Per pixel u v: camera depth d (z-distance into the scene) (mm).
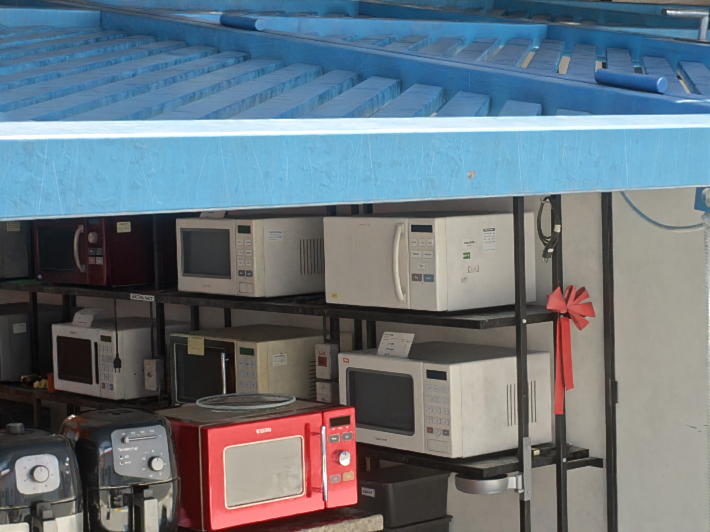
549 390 5493
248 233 5996
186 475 4476
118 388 6737
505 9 4778
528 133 1486
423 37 3193
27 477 4017
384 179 1400
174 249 6932
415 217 5329
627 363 5287
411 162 1414
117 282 6763
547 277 5575
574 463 5360
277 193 1339
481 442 5310
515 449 5452
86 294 6817
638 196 5212
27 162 1205
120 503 4223
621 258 5279
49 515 3994
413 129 1411
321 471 4588
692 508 5127
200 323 7091
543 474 5643
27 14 2761
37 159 1210
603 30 3330
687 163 1615
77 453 4245
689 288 5085
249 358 6038
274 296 6041
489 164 1466
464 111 1887
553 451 5405
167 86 1935
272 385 6044
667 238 5137
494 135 1463
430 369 5289
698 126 1615
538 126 1497
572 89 1989
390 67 2251
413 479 5791
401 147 1405
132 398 6780
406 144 1407
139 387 6796
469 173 1454
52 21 2790
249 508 4480
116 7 2921
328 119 1435
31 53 2296
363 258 5513
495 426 5346
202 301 6208
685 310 5101
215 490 4410
